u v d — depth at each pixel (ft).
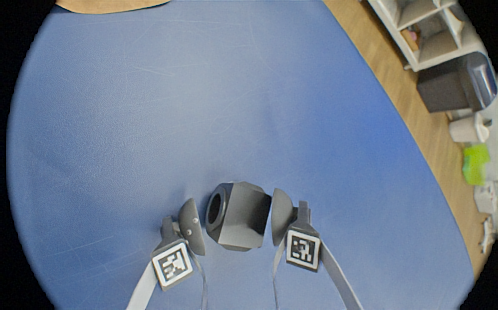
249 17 0.731
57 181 0.442
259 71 0.731
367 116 1.006
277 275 0.700
